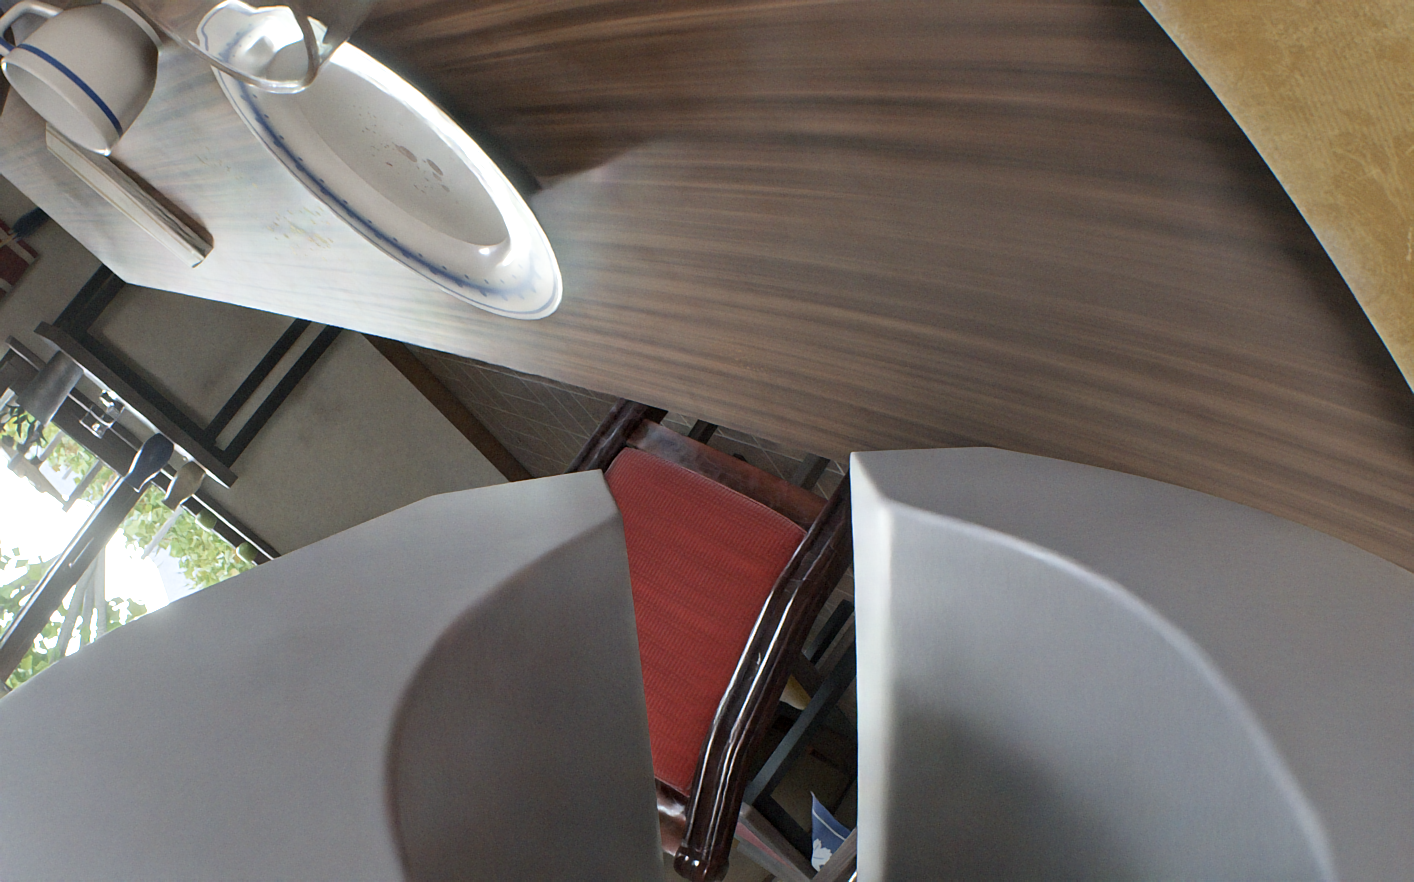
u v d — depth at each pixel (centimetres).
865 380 40.4
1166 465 30.8
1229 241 21.3
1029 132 23.2
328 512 417.6
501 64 36.6
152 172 80.9
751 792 231.3
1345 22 11.8
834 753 479.3
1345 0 11.5
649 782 7.8
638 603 128.9
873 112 26.7
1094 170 22.8
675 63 30.4
